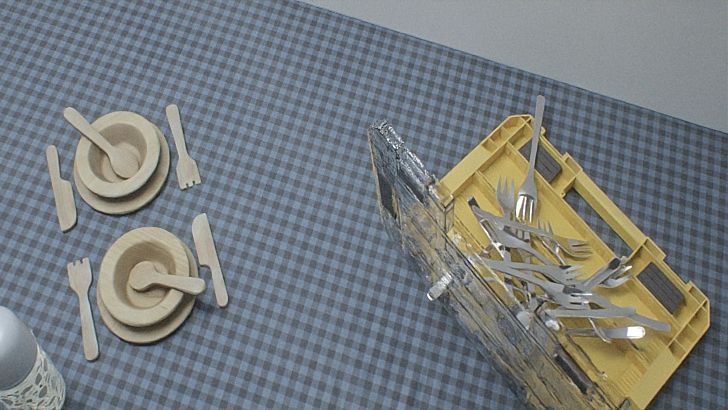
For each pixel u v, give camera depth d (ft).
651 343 3.181
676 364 3.072
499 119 3.663
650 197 3.500
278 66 3.758
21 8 3.865
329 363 3.105
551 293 3.041
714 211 3.479
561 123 3.665
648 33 3.392
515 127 3.631
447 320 3.204
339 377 3.081
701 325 3.216
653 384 3.032
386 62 3.791
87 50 3.762
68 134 3.545
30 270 3.240
